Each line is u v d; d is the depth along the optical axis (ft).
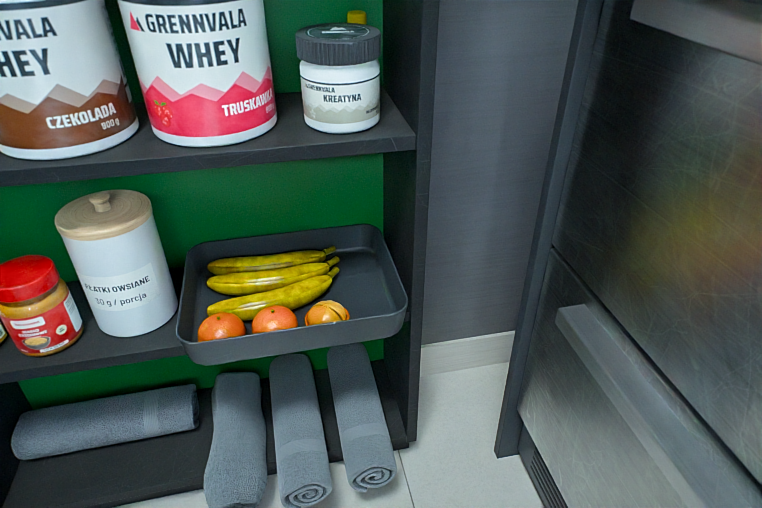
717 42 1.252
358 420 2.917
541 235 2.347
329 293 2.664
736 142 1.368
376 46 1.964
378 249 2.878
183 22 1.718
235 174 2.637
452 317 3.570
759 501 1.447
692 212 1.537
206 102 1.867
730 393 1.490
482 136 2.860
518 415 3.060
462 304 3.522
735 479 1.516
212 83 1.839
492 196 3.091
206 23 1.737
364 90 1.997
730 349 1.469
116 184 2.542
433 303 3.463
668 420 1.702
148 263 2.312
